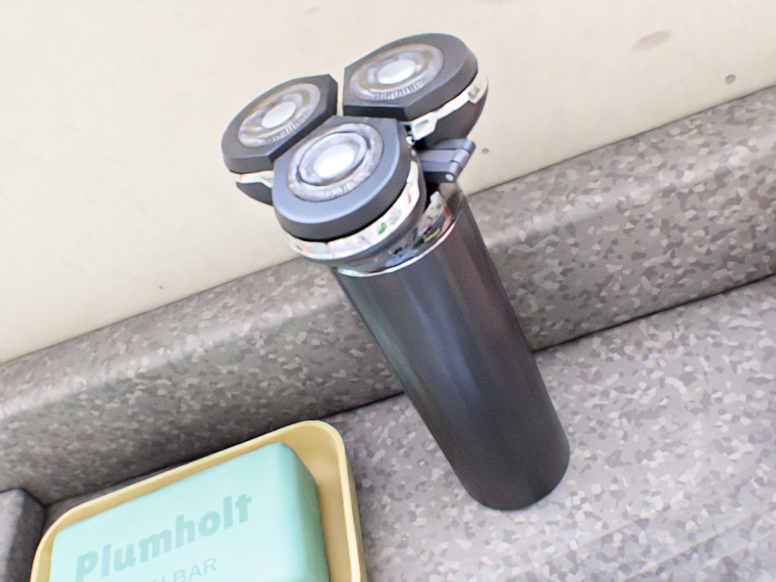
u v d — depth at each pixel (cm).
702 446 28.7
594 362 32.4
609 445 30.0
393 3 26.9
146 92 28.4
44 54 27.3
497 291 24.5
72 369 33.8
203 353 32.3
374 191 18.8
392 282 22.2
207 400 34.1
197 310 33.3
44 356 35.1
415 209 19.5
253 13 26.9
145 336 33.4
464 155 20.2
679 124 29.9
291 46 27.7
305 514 29.8
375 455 33.5
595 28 27.9
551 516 29.1
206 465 33.6
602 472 29.4
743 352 30.3
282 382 33.7
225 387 33.7
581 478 29.6
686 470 28.3
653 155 29.4
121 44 27.3
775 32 28.4
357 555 28.4
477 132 30.3
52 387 33.6
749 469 27.6
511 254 30.1
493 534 29.5
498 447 27.2
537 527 29.0
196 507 30.5
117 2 26.4
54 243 32.3
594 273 30.9
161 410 34.3
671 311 32.6
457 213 22.3
